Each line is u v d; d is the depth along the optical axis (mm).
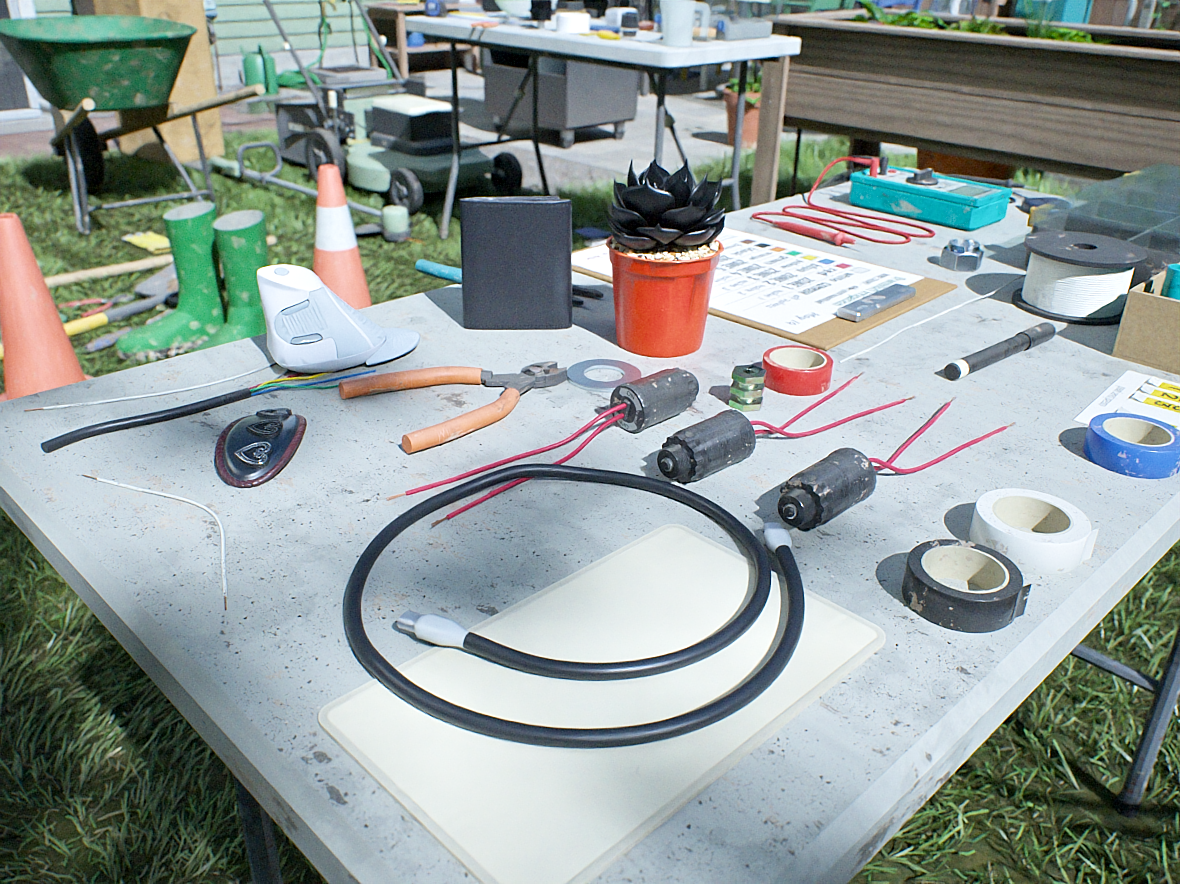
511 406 680
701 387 733
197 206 2656
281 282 716
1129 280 872
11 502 596
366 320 760
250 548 534
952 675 455
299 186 4067
